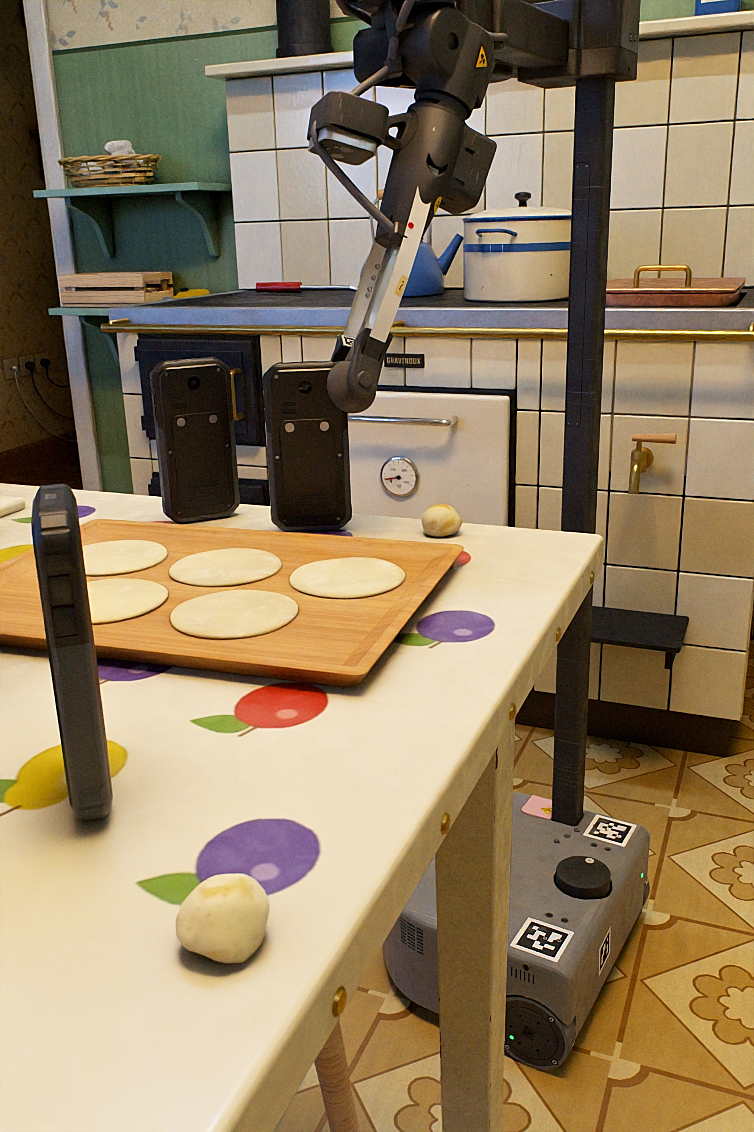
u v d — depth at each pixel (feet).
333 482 2.505
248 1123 0.902
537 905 4.163
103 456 9.954
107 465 9.968
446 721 1.557
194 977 1.037
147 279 8.584
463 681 1.691
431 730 1.530
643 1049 4.092
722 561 5.781
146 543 2.393
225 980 1.032
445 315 5.927
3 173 13.654
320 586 2.071
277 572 2.189
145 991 1.020
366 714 1.587
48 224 14.559
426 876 4.369
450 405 6.010
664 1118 3.775
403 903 1.260
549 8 3.601
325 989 1.044
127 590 2.082
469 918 2.570
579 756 4.600
